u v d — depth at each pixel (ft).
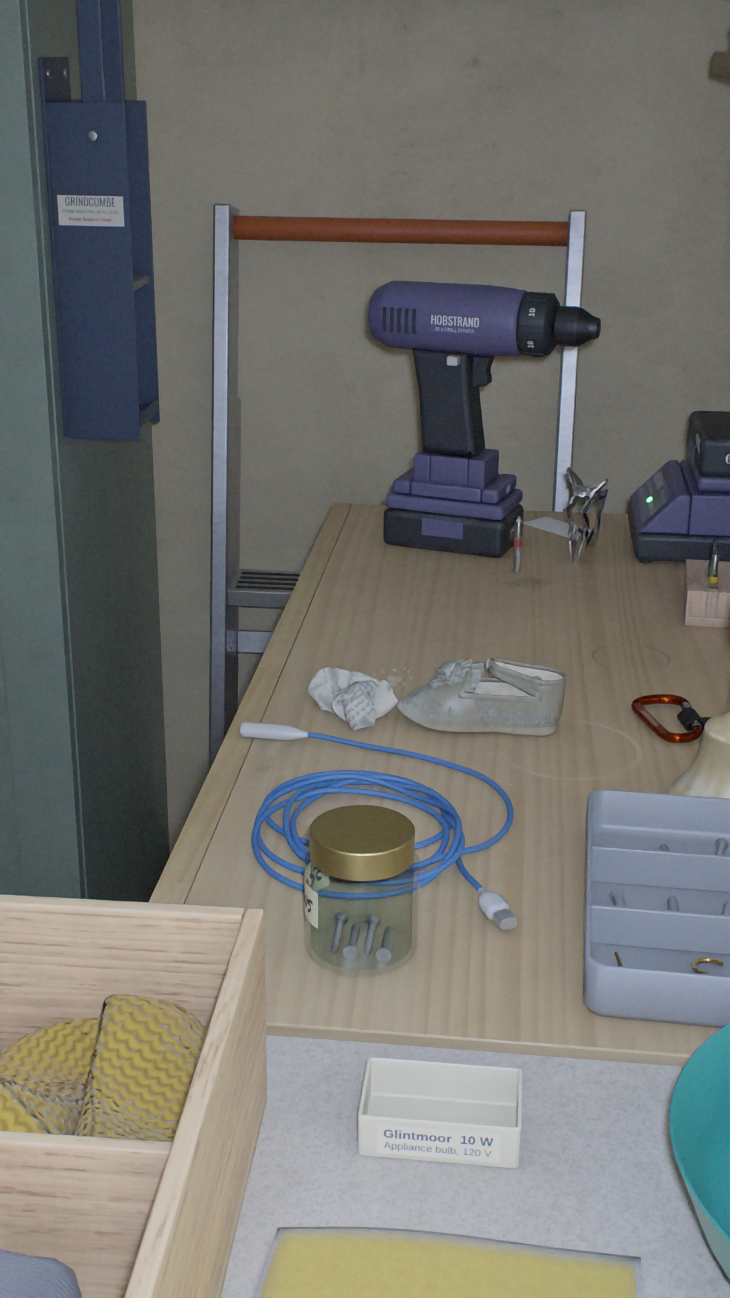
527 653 3.885
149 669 6.701
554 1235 1.938
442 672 3.413
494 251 6.145
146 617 6.602
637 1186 2.022
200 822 3.025
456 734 3.422
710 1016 2.386
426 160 6.049
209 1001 2.100
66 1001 2.122
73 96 5.235
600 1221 1.962
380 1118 2.045
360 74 5.962
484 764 3.280
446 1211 1.975
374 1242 1.917
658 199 6.005
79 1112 1.925
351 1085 2.211
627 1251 1.914
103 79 4.869
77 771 5.687
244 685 6.963
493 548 4.583
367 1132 2.055
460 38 5.876
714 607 4.048
